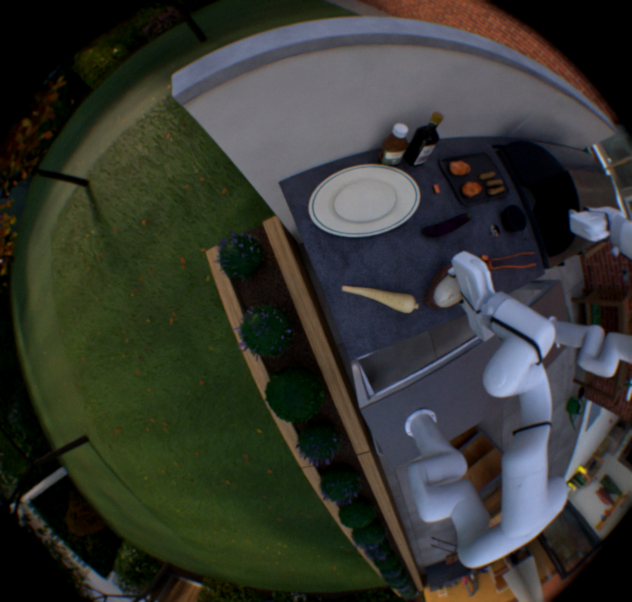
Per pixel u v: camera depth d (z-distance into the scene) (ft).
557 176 1.087
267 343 3.420
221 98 0.828
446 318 2.203
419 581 5.210
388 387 4.667
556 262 1.826
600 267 3.135
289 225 3.703
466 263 1.105
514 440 0.811
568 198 1.091
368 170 2.011
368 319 2.283
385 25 0.421
